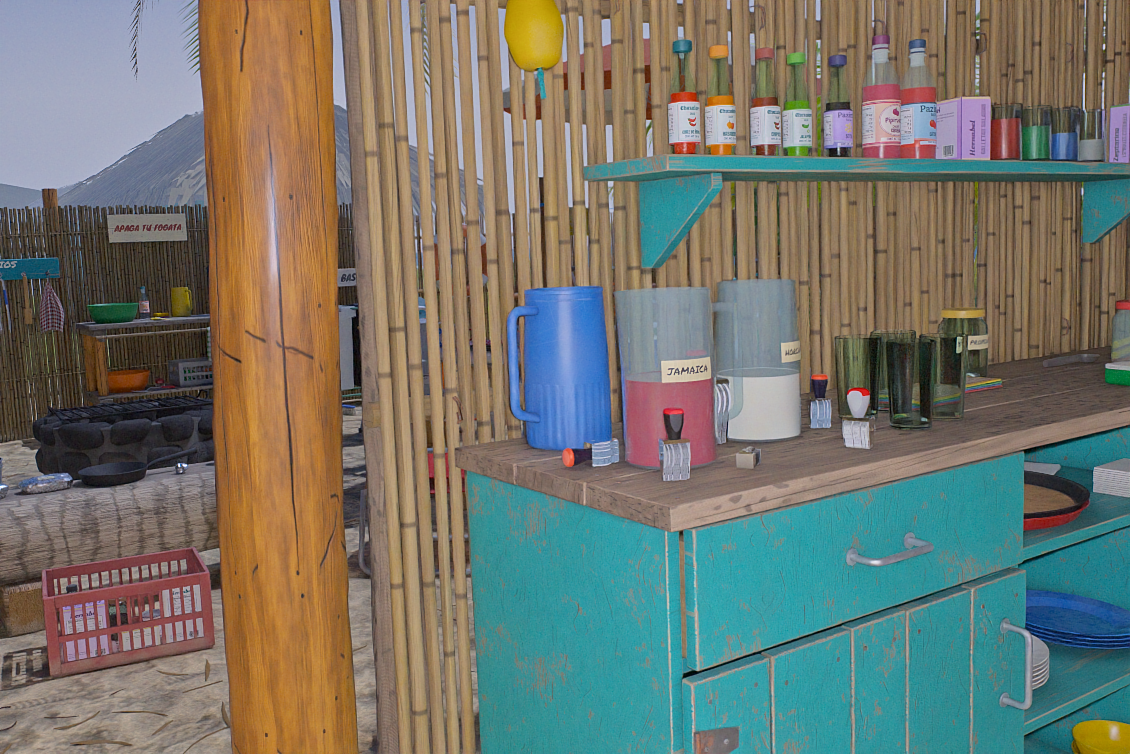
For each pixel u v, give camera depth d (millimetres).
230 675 1437
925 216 2108
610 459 1376
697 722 1200
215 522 3842
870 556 1345
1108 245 2480
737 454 1320
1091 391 1818
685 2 1738
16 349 7370
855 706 1351
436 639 1557
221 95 1320
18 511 3494
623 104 1670
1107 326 2505
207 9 1319
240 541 1385
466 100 1517
